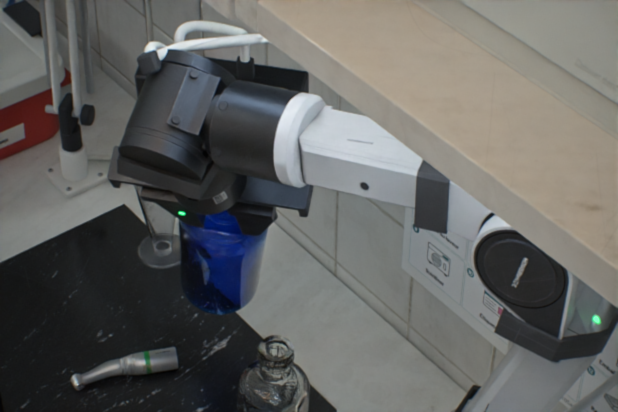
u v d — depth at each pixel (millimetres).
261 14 671
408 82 622
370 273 1369
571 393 1178
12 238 1459
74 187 1511
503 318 853
